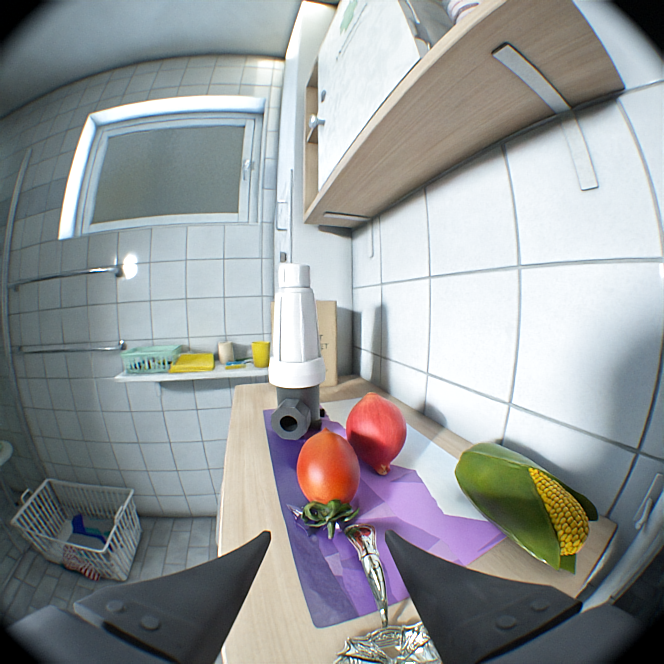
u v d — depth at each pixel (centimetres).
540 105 12.0
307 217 52.0
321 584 11.6
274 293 98.7
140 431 86.1
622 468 9.8
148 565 60.5
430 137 22.2
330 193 39.6
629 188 8.4
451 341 32.5
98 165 74.7
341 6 22.2
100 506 72.1
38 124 43.9
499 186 21.9
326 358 53.7
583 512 8.5
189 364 80.6
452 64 11.2
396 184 35.3
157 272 83.3
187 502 94.9
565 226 15.6
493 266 24.8
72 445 74.4
